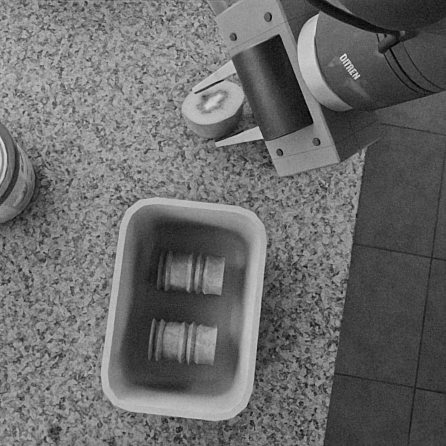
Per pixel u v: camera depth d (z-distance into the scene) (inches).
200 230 20.83
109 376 17.69
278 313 20.61
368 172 57.67
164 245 20.83
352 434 54.21
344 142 15.93
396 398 54.66
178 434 20.01
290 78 15.48
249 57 15.45
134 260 19.68
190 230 20.84
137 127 21.46
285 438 20.02
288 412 20.14
